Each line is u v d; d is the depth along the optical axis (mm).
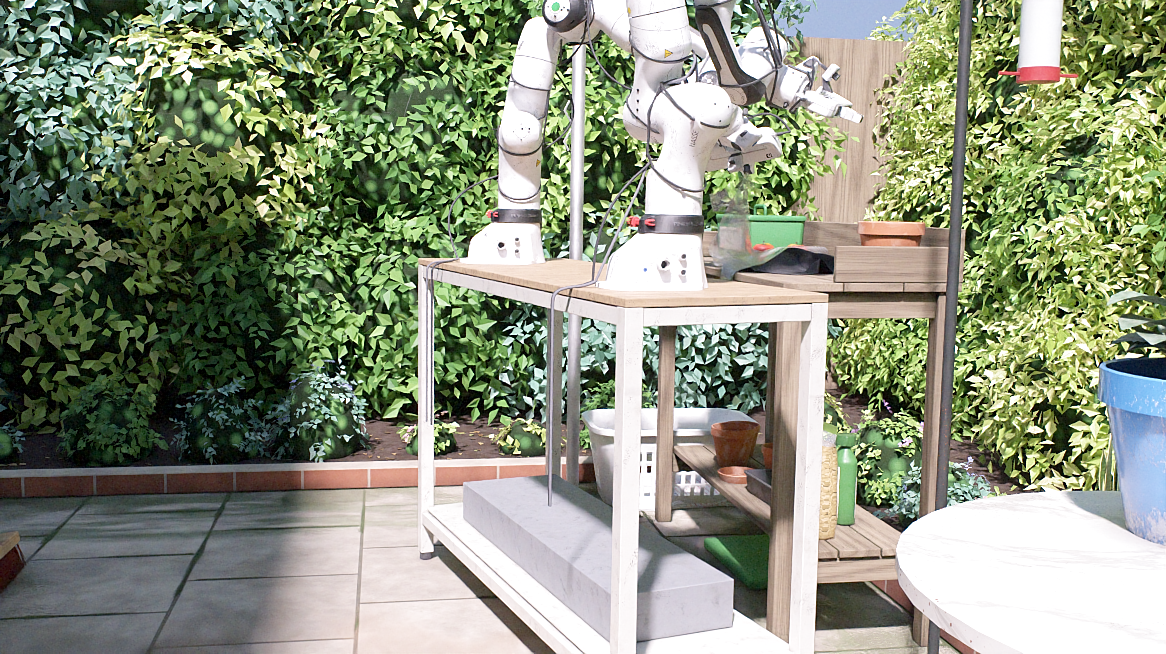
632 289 2068
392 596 2847
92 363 4298
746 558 3093
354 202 4689
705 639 2212
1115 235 3806
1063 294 3738
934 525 1043
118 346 4518
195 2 4506
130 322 4524
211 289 4466
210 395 4076
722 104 2053
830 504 2564
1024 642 764
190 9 4454
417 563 3108
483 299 4614
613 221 5049
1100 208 3711
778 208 4997
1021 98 4529
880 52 5723
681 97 2069
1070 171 4021
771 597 2509
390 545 3265
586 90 4652
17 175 4557
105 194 4658
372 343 4667
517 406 4934
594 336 4670
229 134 4545
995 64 4793
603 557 2393
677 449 3515
